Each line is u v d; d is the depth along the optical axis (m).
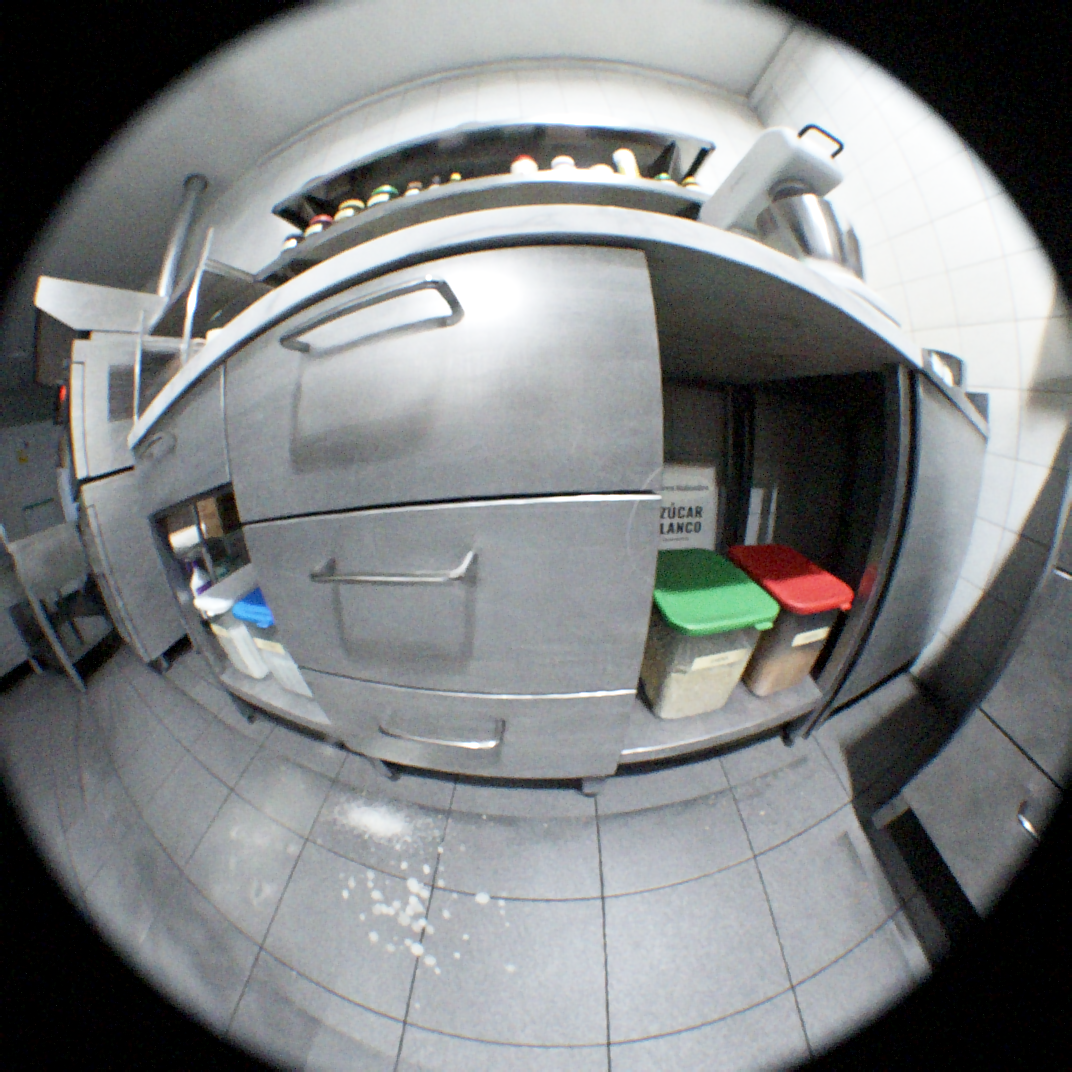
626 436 0.228
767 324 0.262
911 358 0.127
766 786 0.375
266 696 0.456
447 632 0.300
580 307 0.193
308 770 0.460
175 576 0.367
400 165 0.354
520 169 0.357
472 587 0.280
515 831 0.405
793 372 0.442
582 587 0.275
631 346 0.202
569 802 0.466
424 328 0.201
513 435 0.232
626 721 0.342
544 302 0.192
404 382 0.218
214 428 0.224
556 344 0.205
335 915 0.146
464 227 0.155
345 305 0.153
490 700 0.333
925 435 0.170
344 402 0.223
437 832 0.390
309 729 0.585
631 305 0.189
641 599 0.278
